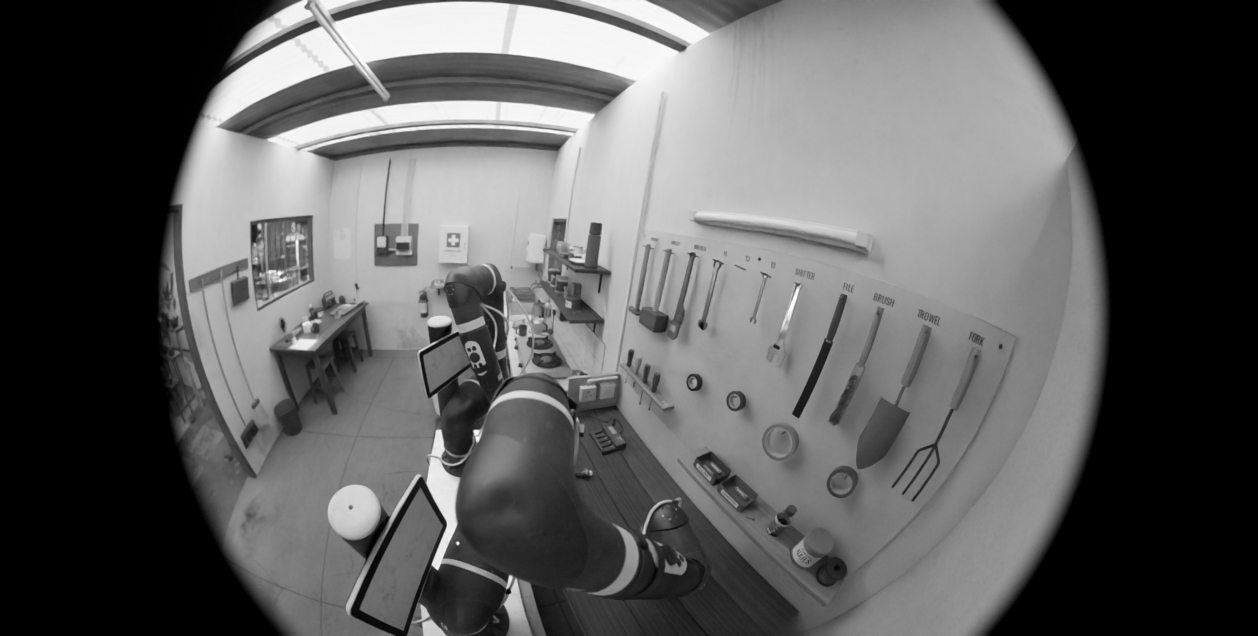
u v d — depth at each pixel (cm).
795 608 39.9
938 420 25.9
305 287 143.2
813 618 33.3
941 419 25.3
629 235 135.9
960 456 19.2
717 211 83.4
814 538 39.1
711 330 84.8
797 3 36.6
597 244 145.0
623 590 17.6
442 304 300.1
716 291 82.8
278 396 84.9
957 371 23.8
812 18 35.6
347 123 102.6
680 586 23.2
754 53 58.4
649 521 42.7
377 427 155.1
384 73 69.9
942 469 22.1
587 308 178.5
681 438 96.5
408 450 151.2
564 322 239.9
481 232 299.6
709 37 73.8
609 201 158.1
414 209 243.5
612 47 99.7
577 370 175.5
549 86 136.2
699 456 75.2
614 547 18.5
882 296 39.5
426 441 168.4
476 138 244.9
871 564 28.4
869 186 40.3
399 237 238.7
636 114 128.9
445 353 69.2
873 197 40.0
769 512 56.7
